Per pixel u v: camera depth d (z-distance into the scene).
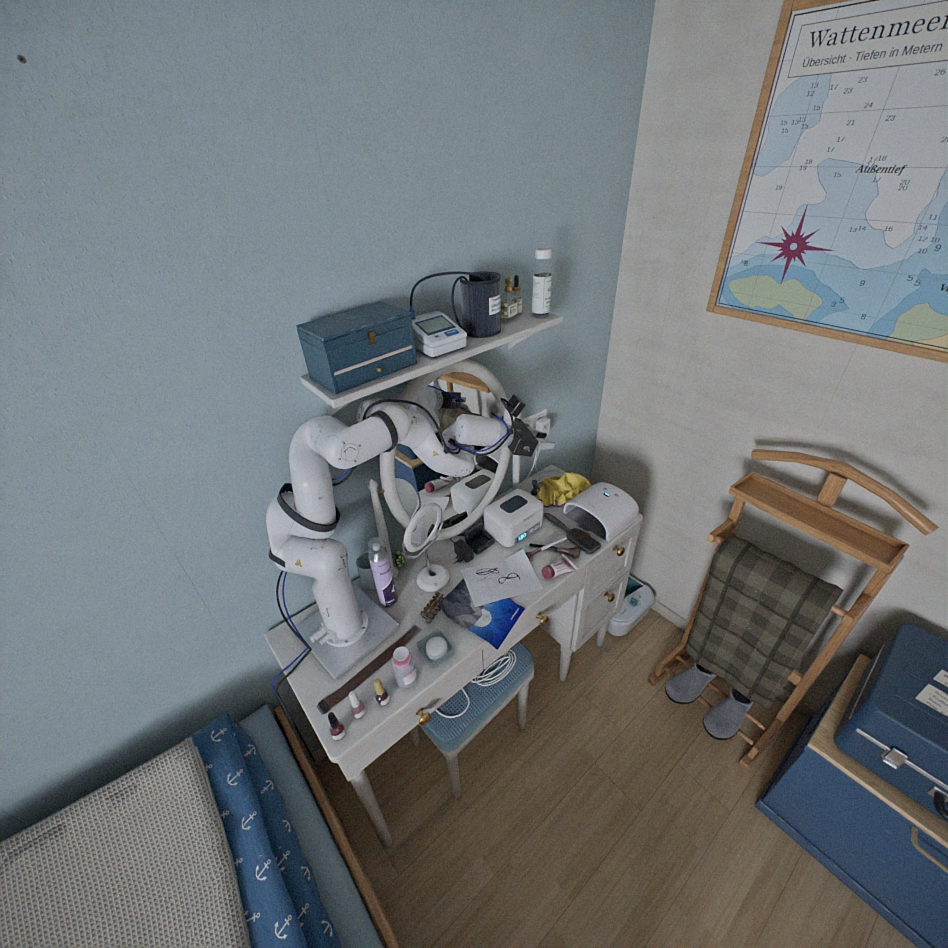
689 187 1.335
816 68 1.030
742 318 1.346
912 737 1.066
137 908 0.941
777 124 1.120
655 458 1.815
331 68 0.830
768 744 1.674
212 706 1.288
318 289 0.983
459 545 1.443
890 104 0.967
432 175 1.035
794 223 1.171
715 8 1.131
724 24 1.130
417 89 0.938
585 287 1.535
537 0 1.016
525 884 1.399
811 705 1.720
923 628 1.327
